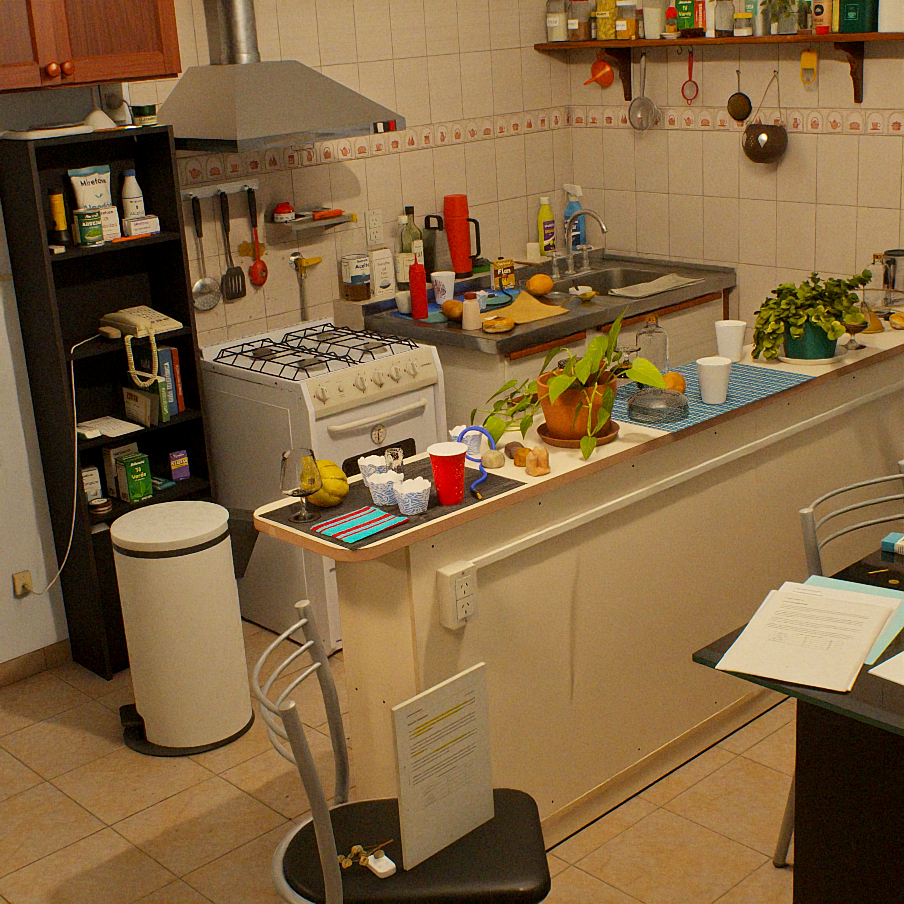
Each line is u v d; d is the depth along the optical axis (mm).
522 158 5141
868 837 2439
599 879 3012
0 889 3104
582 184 5306
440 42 4767
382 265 4651
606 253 5291
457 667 2792
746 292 4878
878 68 4303
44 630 4131
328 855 2157
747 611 3493
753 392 3362
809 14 4387
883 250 4448
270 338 4364
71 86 3539
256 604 4333
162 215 4005
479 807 2405
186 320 4053
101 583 3992
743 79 4668
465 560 2751
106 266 4045
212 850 3204
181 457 4200
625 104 5059
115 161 4003
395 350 4198
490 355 4213
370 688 2853
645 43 4705
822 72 4447
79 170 3894
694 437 3202
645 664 3234
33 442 3995
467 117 4916
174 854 3197
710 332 4894
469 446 3011
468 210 4840
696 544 3286
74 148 3908
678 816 3222
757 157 4552
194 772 3542
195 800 3414
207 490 4210
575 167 5310
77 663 4192
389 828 2422
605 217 5264
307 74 4060
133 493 4029
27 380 3947
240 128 3748
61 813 3393
